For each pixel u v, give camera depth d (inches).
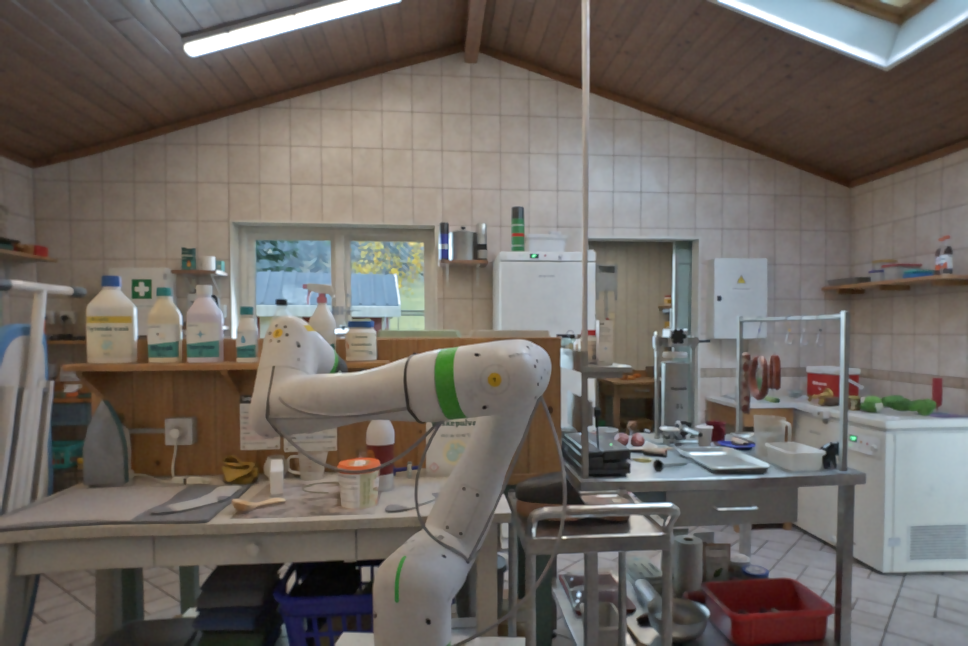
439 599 41.07
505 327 147.47
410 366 40.51
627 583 105.06
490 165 171.46
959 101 130.05
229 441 79.17
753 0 120.66
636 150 175.79
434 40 162.36
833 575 133.94
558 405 85.46
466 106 170.28
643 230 176.70
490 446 46.69
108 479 71.44
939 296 150.37
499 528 153.58
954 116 135.44
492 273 169.67
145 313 156.26
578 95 173.55
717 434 104.98
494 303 164.09
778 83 143.37
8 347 61.69
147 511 61.70
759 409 162.20
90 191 160.44
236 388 77.58
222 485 72.29
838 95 140.30
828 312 183.50
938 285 141.40
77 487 72.45
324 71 160.41
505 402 38.88
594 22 142.09
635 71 158.63
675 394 103.95
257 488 72.28
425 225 170.20
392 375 40.73
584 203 77.72
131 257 162.05
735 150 178.95
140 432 77.30
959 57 117.65
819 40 122.37
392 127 168.31
